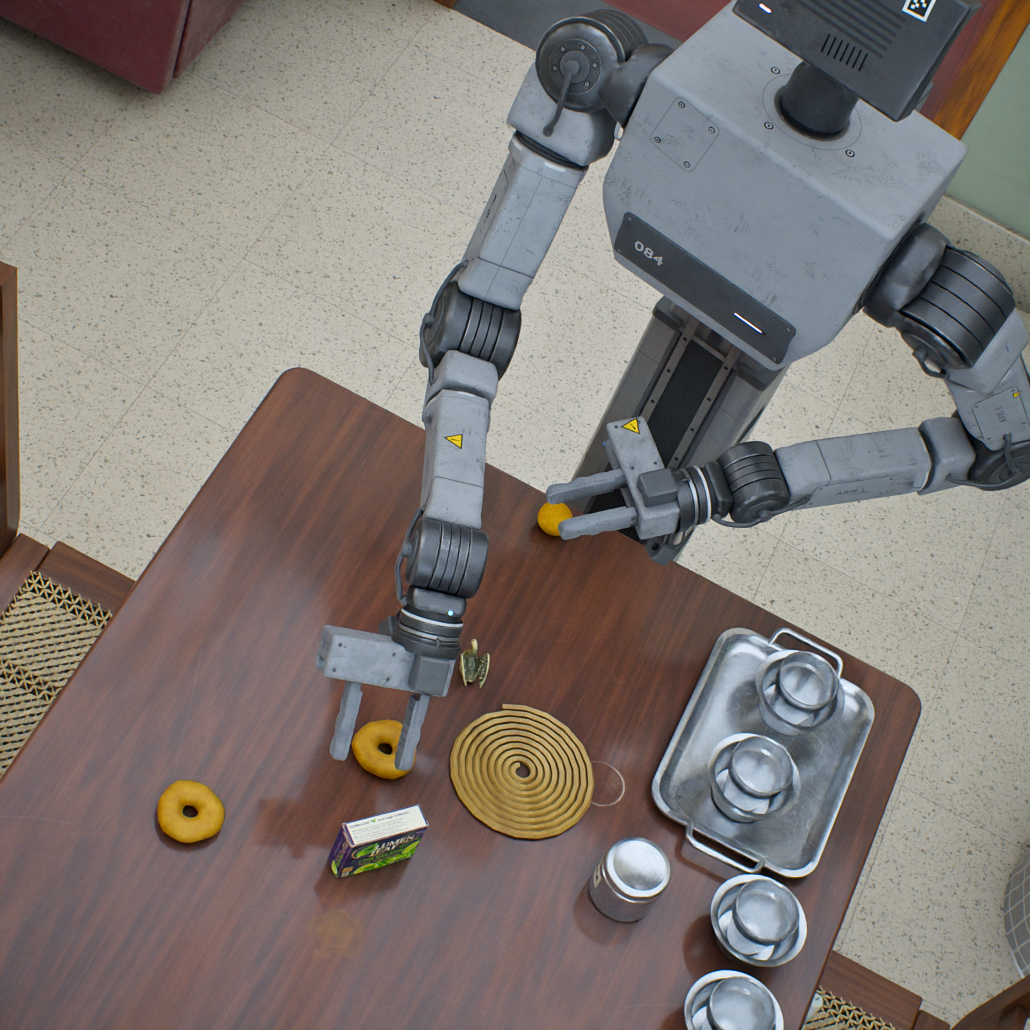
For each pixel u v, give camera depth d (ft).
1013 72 12.863
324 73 13.458
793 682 8.478
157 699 7.767
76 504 11.162
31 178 12.323
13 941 7.093
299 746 7.821
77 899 7.244
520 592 8.476
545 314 12.809
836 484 8.108
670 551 8.197
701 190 7.451
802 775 8.340
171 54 12.428
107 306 11.949
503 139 13.554
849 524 12.537
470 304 7.952
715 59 7.399
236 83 13.201
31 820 7.360
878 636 12.128
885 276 7.331
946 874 11.345
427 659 7.331
